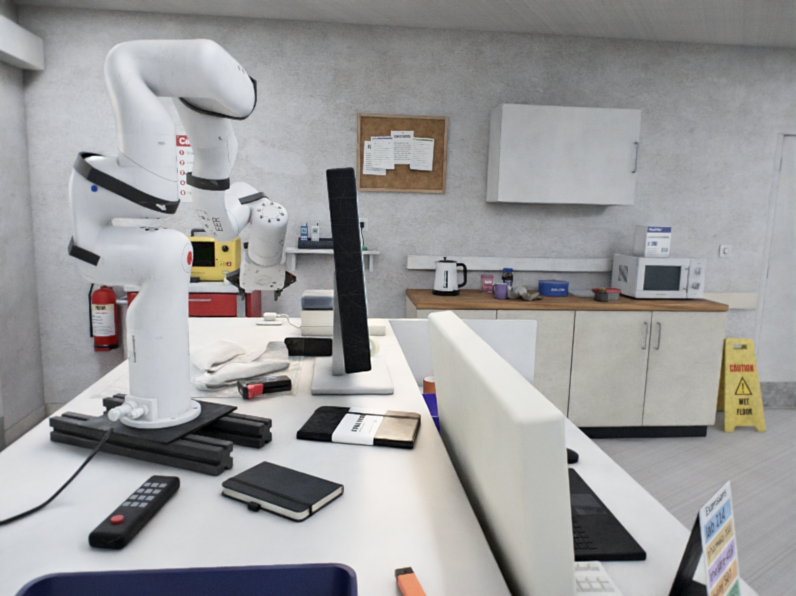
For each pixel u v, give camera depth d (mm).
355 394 1286
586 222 4147
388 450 998
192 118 1048
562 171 3761
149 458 928
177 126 3784
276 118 3836
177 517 769
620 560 1128
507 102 3966
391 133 3906
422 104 3913
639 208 4169
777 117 4166
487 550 713
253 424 989
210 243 3506
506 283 3734
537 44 3927
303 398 1254
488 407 699
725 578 971
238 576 581
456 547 717
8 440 3506
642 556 1130
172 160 920
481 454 780
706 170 4175
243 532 738
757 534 2752
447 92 3917
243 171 3867
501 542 724
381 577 656
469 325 2177
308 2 3422
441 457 975
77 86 3691
